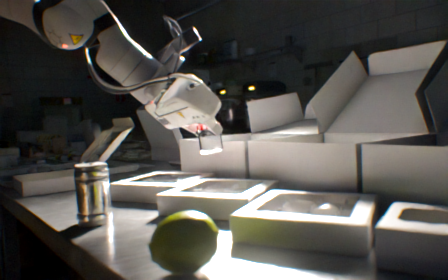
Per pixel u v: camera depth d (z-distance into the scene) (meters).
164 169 1.230
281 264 0.394
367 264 0.383
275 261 0.403
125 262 0.421
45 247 2.345
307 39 3.584
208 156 0.873
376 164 0.554
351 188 0.591
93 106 4.941
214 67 4.601
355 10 3.173
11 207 0.857
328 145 0.615
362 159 0.575
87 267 0.458
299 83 3.700
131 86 0.586
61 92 4.685
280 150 0.701
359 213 0.445
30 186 0.857
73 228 0.572
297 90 3.726
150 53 5.452
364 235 0.400
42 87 4.546
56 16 0.553
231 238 0.472
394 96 0.905
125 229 0.553
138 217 0.620
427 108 0.732
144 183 0.741
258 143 0.751
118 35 0.605
